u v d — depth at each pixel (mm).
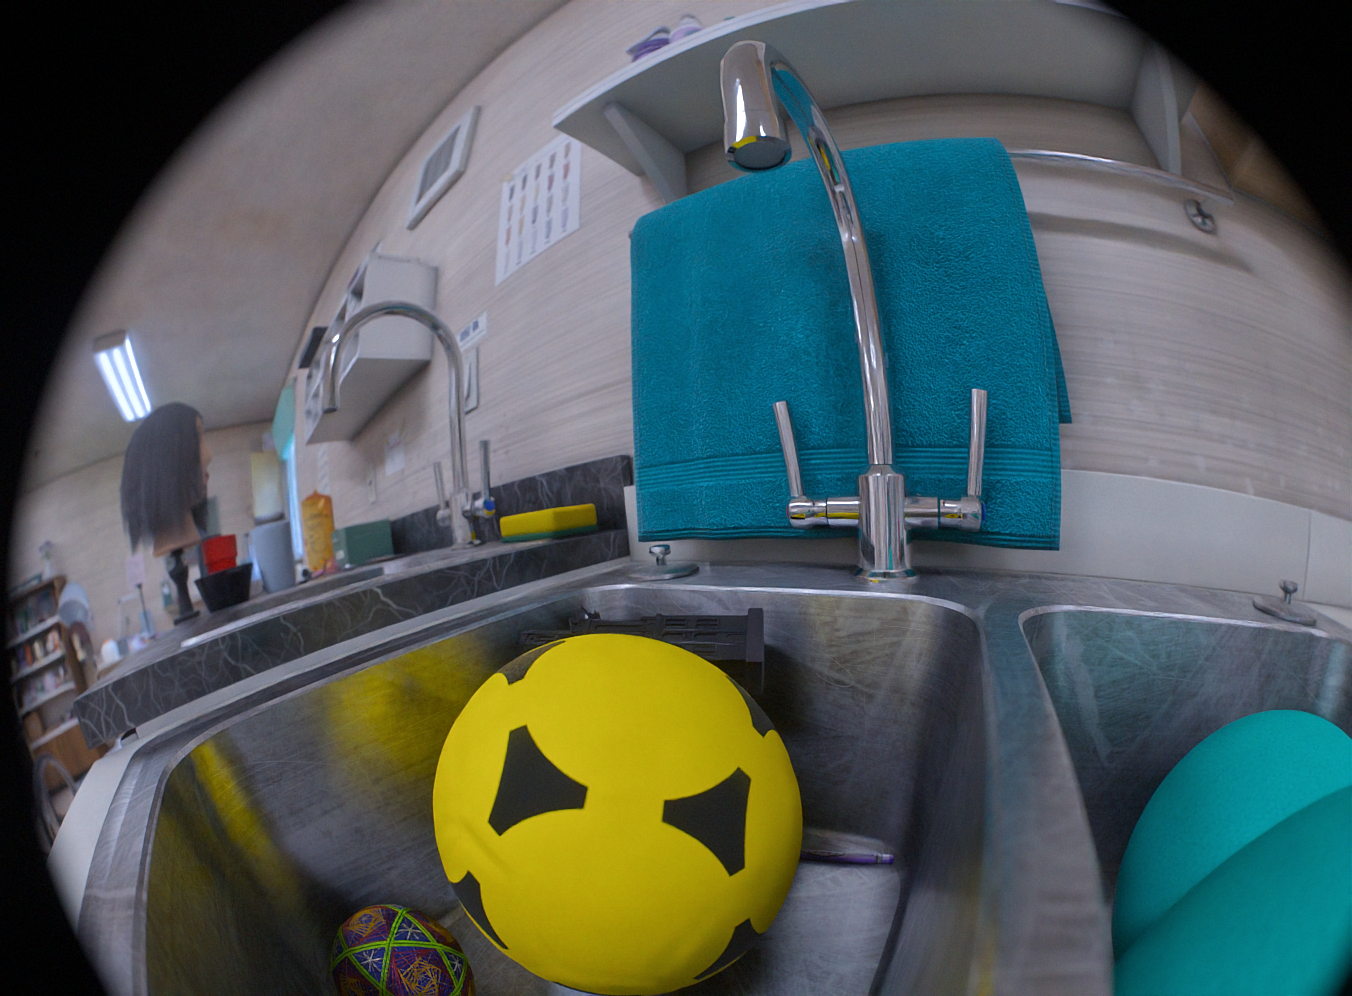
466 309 605
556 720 156
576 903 128
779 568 389
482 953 211
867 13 99
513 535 492
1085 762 221
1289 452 143
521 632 304
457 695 268
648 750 155
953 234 222
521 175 466
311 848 159
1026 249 199
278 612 211
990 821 79
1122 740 205
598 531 543
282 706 158
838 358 305
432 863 234
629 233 364
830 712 308
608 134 290
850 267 249
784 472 351
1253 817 68
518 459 616
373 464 937
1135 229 168
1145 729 195
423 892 223
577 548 454
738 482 371
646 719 163
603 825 137
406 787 227
